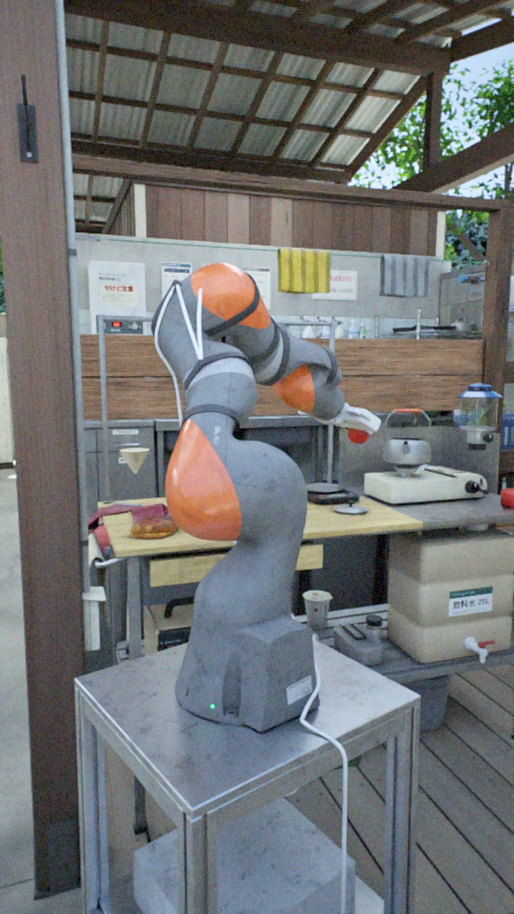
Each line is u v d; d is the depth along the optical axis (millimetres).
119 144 6170
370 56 4836
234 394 1076
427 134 5133
